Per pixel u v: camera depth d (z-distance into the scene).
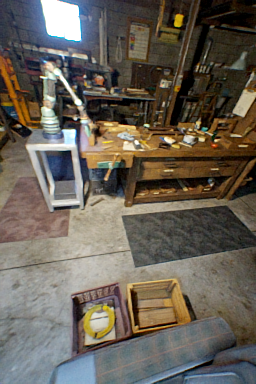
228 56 5.331
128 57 4.766
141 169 1.827
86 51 4.479
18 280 1.404
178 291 1.268
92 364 0.671
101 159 1.497
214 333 0.787
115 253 1.686
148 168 1.839
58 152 3.189
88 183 2.536
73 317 1.077
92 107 5.268
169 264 1.655
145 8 4.246
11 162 2.754
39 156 2.999
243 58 1.677
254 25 4.816
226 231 2.073
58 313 1.259
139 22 4.367
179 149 1.738
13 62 4.369
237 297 1.484
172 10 4.423
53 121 1.458
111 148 1.582
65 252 1.637
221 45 5.099
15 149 3.100
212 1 3.794
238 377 0.539
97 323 1.193
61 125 3.775
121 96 3.558
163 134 2.047
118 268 1.570
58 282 1.421
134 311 1.307
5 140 3.011
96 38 4.386
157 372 0.683
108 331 1.149
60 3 3.959
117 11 4.176
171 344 0.739
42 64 1.522
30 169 2.659
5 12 3.861
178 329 0.792
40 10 3.931
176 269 1.622
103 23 4.228
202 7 4.063
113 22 4.272
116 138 1.787
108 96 3.504
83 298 1.238
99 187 2.316
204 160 1.940
